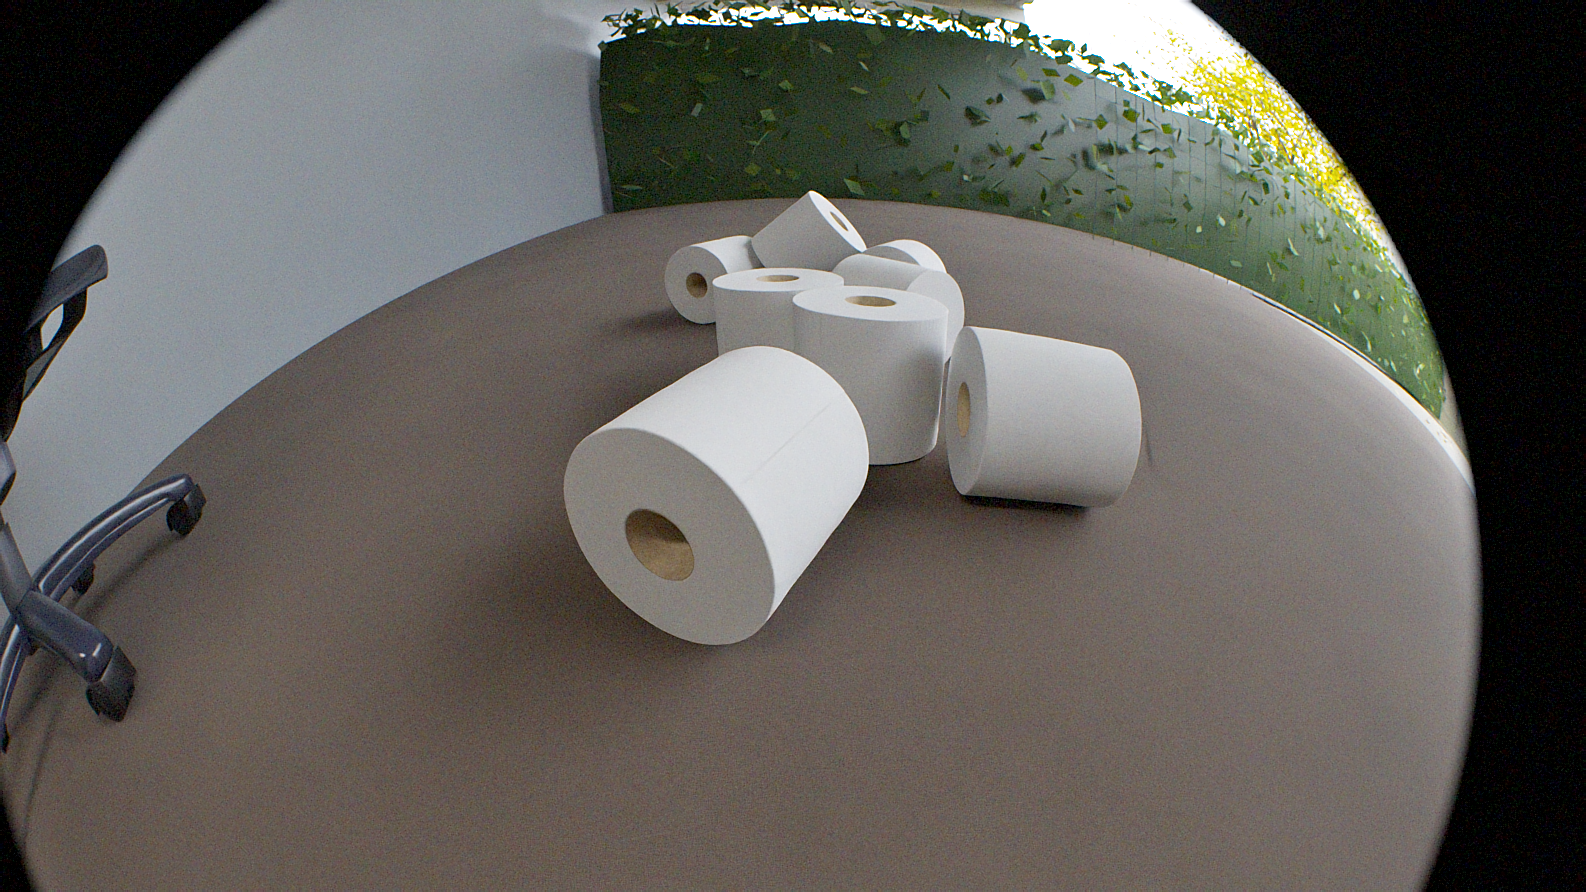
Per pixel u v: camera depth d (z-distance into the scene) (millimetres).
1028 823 203
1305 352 1149
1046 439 298
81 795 197
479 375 693
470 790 236
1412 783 126
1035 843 196
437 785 238
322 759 247
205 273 863
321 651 311
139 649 330
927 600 306
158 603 385
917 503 376
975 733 240
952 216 2849
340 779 238
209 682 294
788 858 207
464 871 205
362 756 250
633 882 203
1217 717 219
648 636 302
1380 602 248
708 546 242
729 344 468
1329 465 437
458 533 395
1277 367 808
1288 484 393
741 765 241
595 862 210
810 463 250
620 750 250
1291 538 324
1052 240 2240
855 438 284
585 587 336
